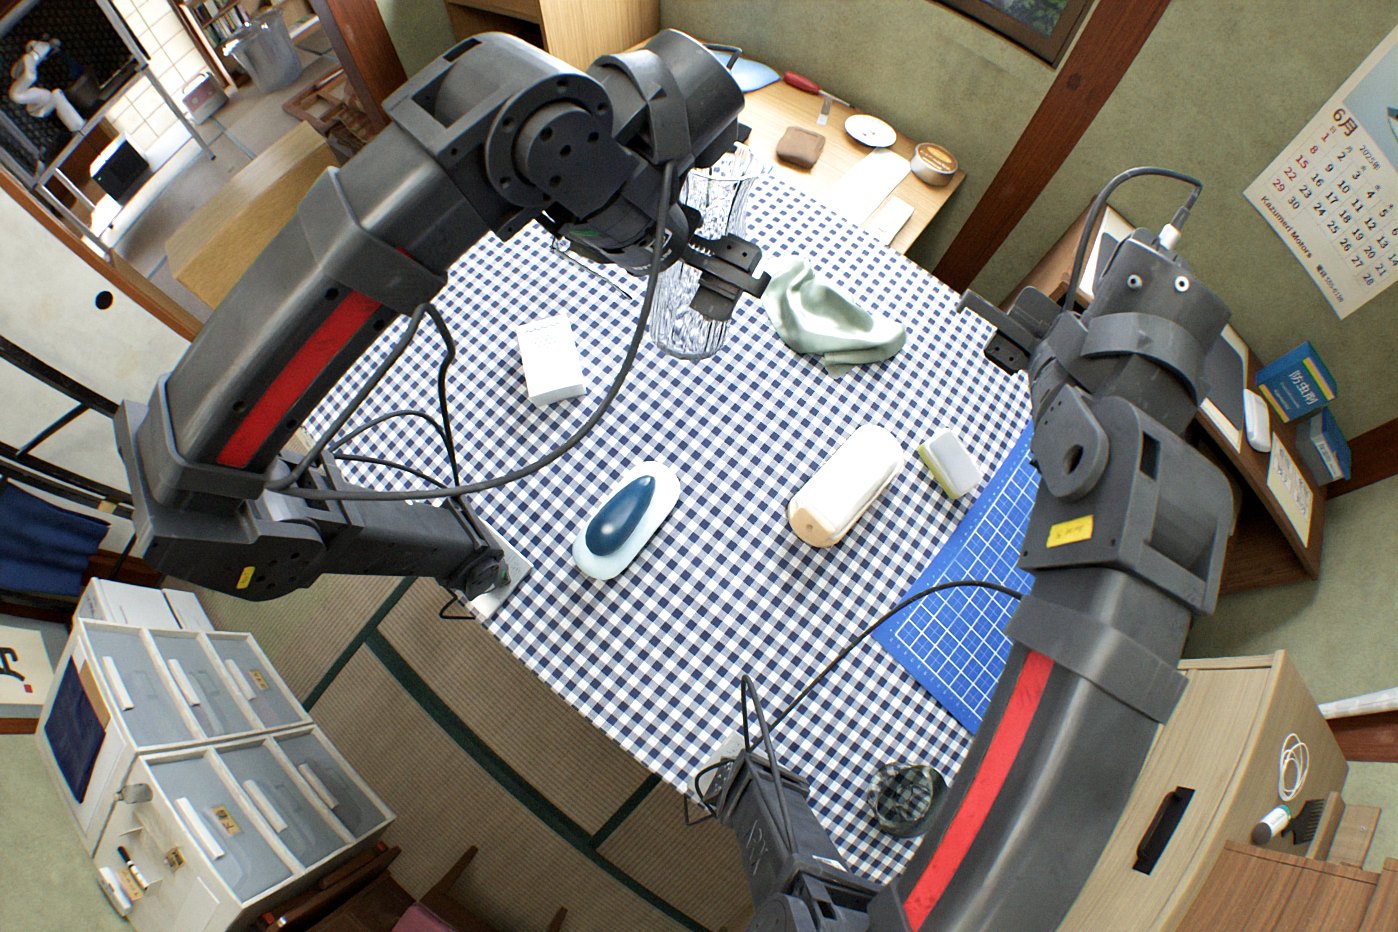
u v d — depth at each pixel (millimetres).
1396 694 227
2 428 615
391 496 216
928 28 753
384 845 1115
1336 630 449
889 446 595
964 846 129
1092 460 148
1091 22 513
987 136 870
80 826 504
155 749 657
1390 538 373
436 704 1299
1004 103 780
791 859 222
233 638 1251
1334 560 526
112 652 798
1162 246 196
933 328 703
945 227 1147
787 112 1014
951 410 664
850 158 969
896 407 664
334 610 1368
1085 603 135
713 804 449
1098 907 371
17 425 664
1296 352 542
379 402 662
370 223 154
